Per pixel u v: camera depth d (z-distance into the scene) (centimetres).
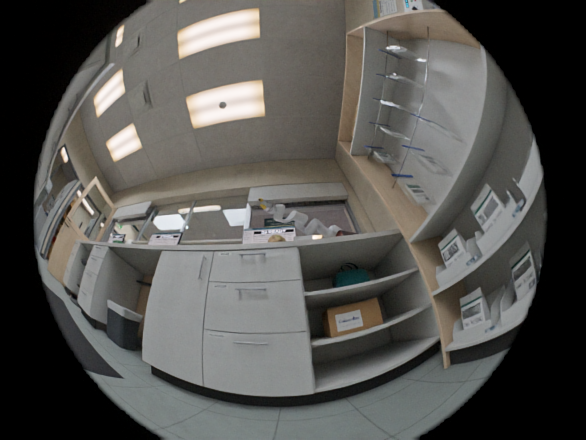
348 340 94.1
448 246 44.7
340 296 85.5
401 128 88.8
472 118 27.8
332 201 205.5
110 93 78.2
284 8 70.9
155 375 31.0
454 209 47.7
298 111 196.3
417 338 60.1
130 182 232.7
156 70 100.3
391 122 98.3
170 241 141.7
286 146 238.3
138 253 88.4
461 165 30.4
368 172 107.8
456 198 41.9
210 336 52.6
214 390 36.4
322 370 64.7
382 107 93.1
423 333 56.5
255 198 192.3
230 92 163.3
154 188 223.6
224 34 93.4
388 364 43.2
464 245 36.6
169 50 83.8
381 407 17.6
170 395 19.8
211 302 64.5
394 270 102.2
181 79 128.6
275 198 191.3
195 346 47.6
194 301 63.8
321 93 176.1
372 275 132.1
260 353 49.4
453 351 20.7
